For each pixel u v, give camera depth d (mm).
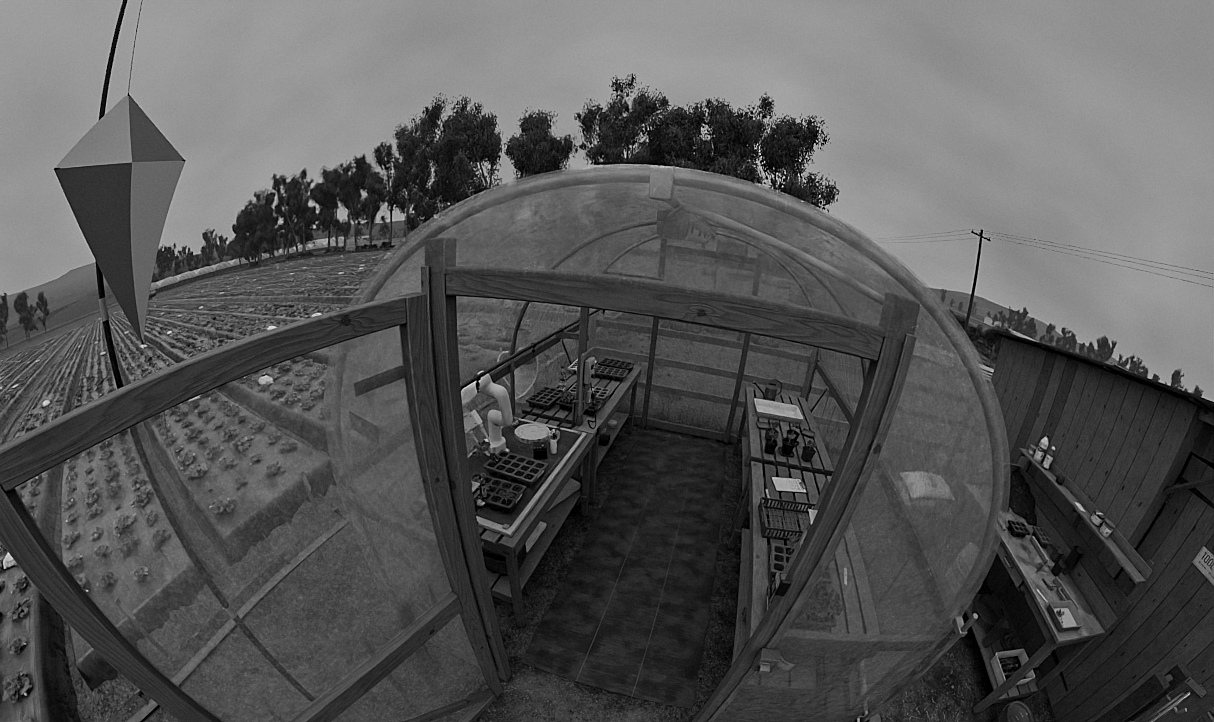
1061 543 1264
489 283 842
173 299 18673
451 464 1104
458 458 1090
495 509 1908
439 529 1037
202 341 5979
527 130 43986
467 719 1380
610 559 2701
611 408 3198
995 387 2597
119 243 243
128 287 296
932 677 1506
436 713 1151
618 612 2266
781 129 33952
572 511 3168
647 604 2339
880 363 663
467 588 1206
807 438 2962
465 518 1186
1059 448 1559
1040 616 976
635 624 2186
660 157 42699
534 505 2019
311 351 585
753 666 1054
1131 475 760
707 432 4409
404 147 49306
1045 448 1635
